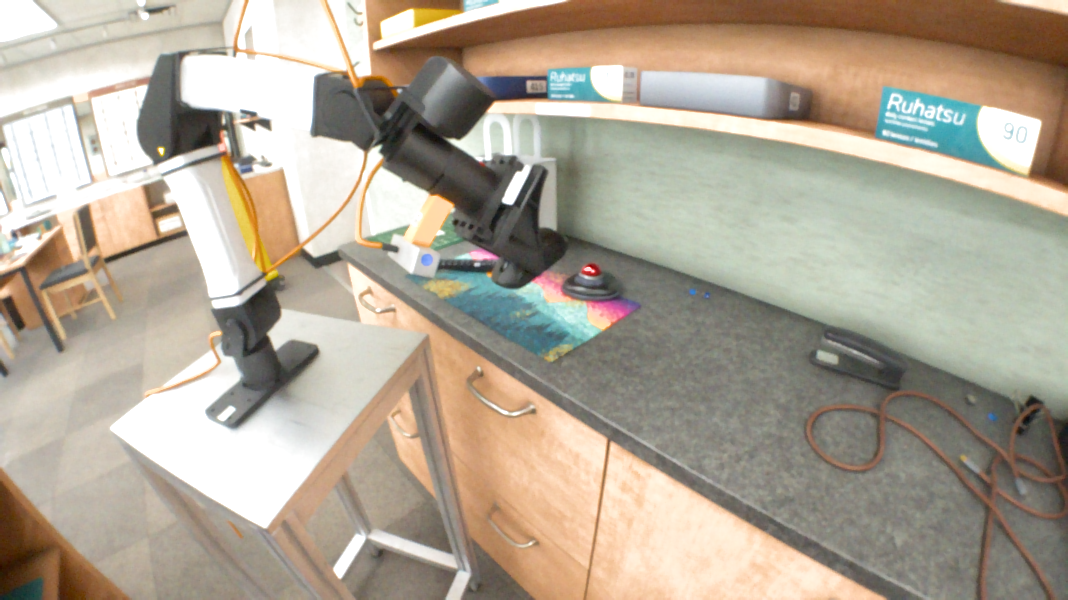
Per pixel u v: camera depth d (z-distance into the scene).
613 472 0.540
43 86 2.768
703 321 0.680
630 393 0.532
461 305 0.746
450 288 0.806
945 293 0.487
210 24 3.927
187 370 0.584
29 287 1.841
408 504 1.354
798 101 0.468
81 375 1.888
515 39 0.923
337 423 0.497
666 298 0.755
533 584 0.944
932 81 0.398
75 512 1.089
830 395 0.496
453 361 0.781
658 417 0.490
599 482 0.572
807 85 0.534
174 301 2.784
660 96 0.467
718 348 0.610
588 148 0.920
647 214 0.870
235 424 0.476
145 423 0.467
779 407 0.487
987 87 0.344
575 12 0.582
